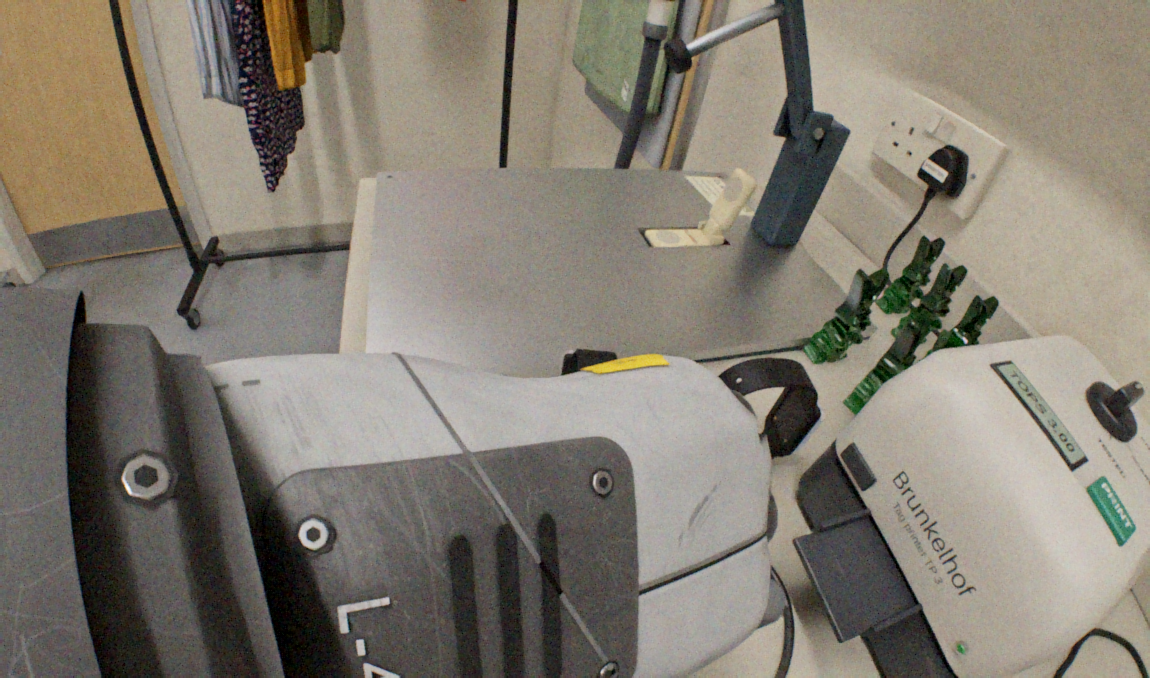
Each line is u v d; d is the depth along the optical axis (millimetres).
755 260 447
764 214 472
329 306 1613
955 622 162
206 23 839
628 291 382
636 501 57
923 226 462
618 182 526
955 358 195
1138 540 119
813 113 366
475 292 356
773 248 470
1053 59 283
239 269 1690
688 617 61
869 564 200
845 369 376
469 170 500
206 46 870
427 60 1493
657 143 942
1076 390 183
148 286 1556
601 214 467
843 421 334
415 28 1404
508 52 1291
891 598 188
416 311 333
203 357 1370
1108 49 227
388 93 1535
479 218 432
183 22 1130
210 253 1563
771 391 346
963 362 191
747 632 70
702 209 508
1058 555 128
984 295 389
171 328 1431
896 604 186
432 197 449
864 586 192
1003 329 373
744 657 212
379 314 326
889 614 183
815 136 379
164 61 1187
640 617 56
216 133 1425
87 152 1315
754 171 737
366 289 366
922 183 440
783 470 297
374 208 423
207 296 1564
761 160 717
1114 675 186
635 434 60
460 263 379
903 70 448
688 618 61
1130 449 157
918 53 424
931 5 389
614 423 60
